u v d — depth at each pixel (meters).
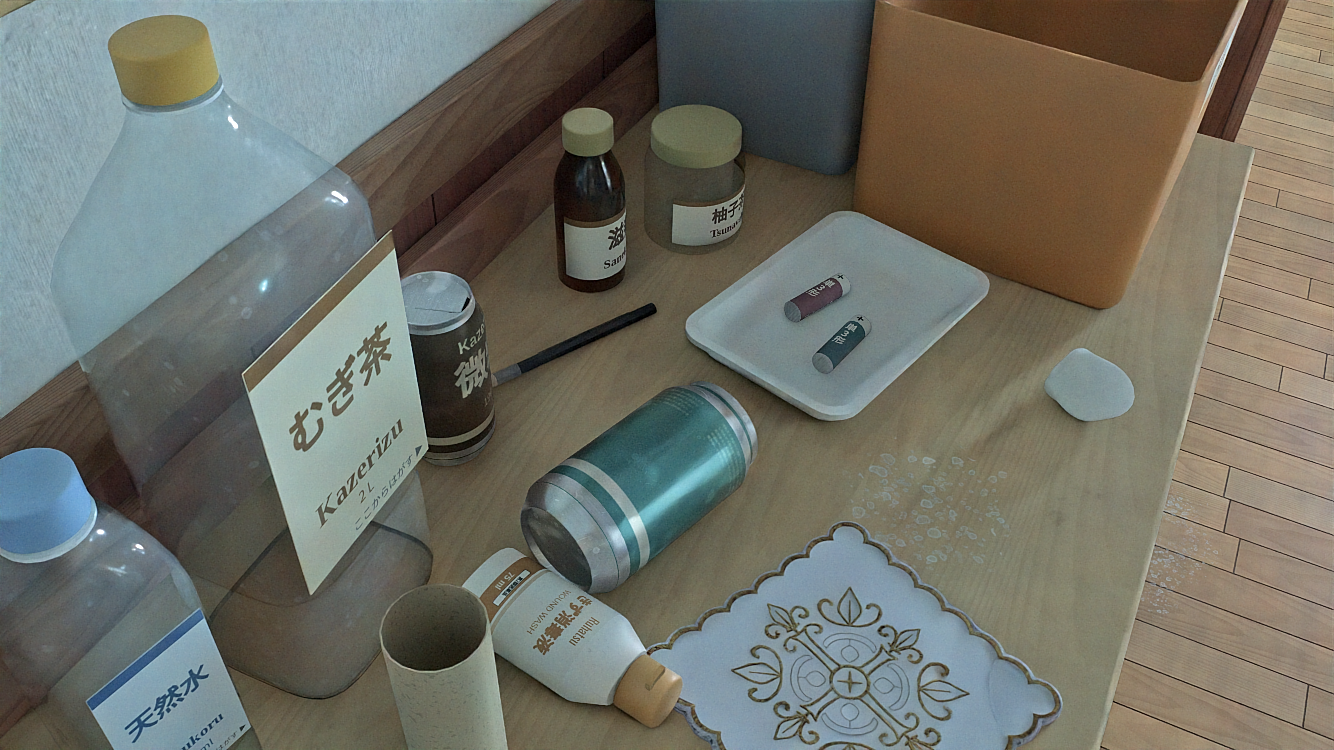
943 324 0.716
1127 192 0.702
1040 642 0.576
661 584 0.598
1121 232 0.720
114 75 0.489
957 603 0.593
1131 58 0.895
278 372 0.415
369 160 0.642
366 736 0.531
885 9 0.710
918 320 0.752
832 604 0.587
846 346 0.713
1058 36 0.914
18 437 0.484
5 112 0.448
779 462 0.662
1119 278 0.745
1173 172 0.748
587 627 0.541
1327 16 3.084
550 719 0.540
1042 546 0.621
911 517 0.634
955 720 0.541
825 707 0.545
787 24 0.805
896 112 0.750
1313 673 1.575
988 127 0.723
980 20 0.937
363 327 0.459
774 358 0.722
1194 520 1.773
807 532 0.625
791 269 0.770
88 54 0.473
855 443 0.674
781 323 0.746
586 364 0.718
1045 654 0.571
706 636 0.573
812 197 0.856
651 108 0.940
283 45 0.574
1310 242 2.315
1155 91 0.655
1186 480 1.834
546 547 0.588
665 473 0.576
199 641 0.421
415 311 0.594
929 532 0.627
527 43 0.747
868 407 0.696
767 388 0.693
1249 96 1.682
